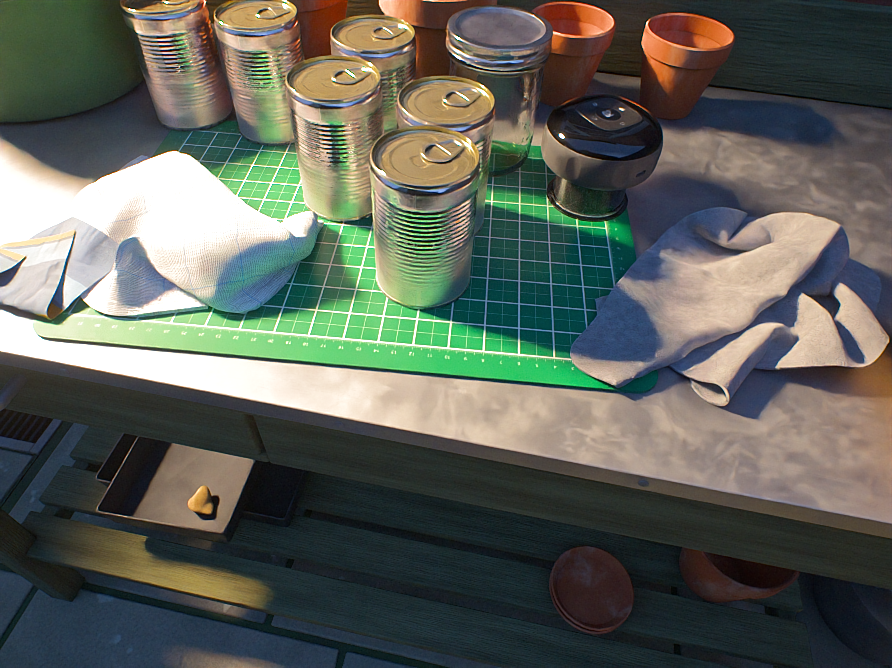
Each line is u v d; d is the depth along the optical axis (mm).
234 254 432
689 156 612
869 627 1025
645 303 444
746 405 411
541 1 680
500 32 495
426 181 381
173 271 435
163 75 562
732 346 431
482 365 422
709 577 874
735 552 484
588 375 419
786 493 369
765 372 430
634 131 477
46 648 1066
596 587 952
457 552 1003
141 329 432
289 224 480
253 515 991
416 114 434
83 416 533
